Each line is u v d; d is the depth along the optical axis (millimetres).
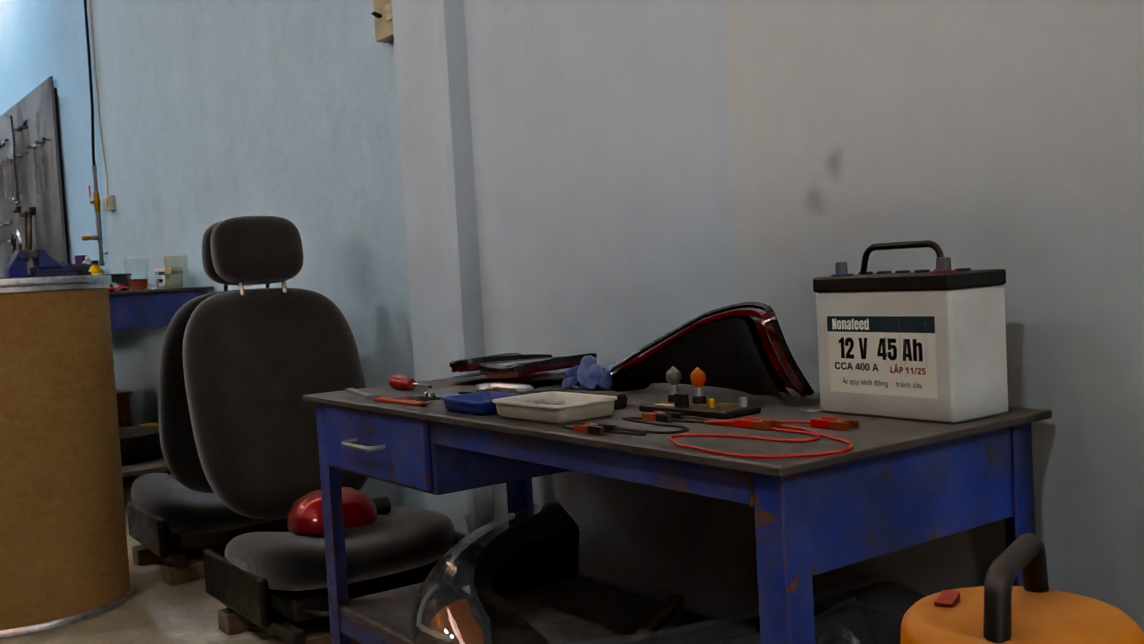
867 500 1376
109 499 3072
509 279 2705
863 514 1372
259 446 2903
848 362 1619
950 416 1487
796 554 1297
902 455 1414
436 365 2887
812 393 1749
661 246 2244
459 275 2781
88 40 5685
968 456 1495
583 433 1587
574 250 2483
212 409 2853
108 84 5487
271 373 2990
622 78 2305
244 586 2589
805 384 1740
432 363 2903
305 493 2951
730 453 1338
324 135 3503
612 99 2336
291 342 3048
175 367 3107
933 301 1496
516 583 2353
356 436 2177
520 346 2688
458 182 2776
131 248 5372
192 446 3196
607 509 2454
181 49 4557
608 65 2339
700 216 2146
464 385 2365
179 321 3089
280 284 3886
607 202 2375
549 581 2400
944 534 1466
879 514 1389
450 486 1972
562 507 2431
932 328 1499
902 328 1539
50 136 6427
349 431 2202
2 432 2842
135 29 5053
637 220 2299
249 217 3041
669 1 2173
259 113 3926
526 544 2332
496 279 2753
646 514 2346
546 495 2644
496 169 2716
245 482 2851
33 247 7040
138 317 4275
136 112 5137
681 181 2182
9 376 2847
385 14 3024
